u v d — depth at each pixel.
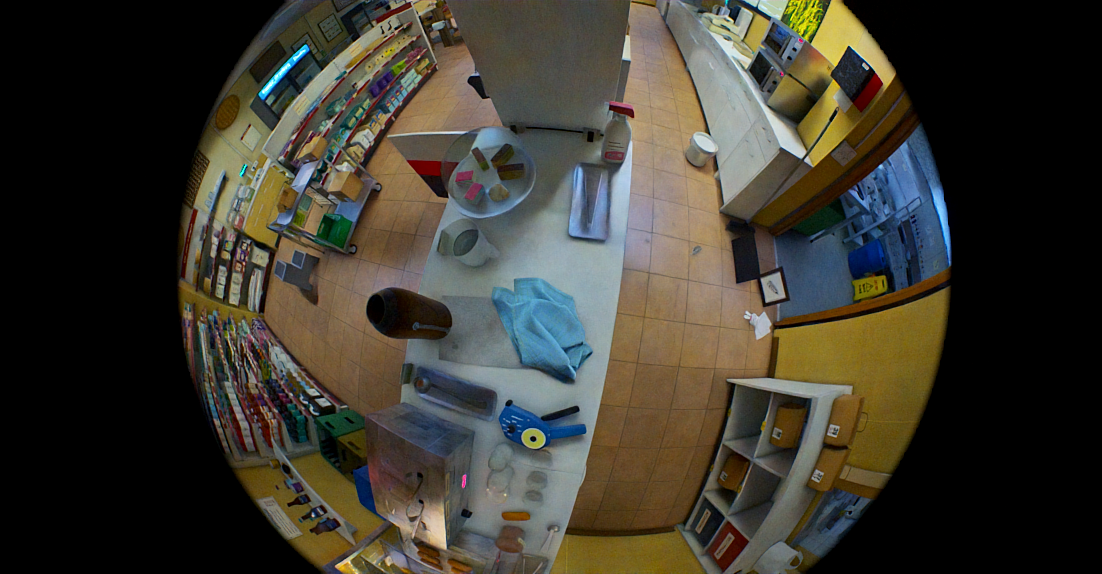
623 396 1.425
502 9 0.326
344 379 1.437
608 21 0.348
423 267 1.688
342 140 1.567
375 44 1.303
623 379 1.455
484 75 0.584
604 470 1.278
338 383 1.423
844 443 0.308
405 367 0.614
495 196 0.678
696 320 1.536
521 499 0.531
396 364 1.493
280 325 1.553
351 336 1.545
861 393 0.413
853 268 1.478
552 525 0.489
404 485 0.357
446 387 0.634
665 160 1.892
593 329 0.677
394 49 1.638
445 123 2.114
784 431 0.744
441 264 0.739
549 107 0.741
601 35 0.398
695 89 2.243
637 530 1.065
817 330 0.974
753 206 1.515
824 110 0.604
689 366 1.455
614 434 1.354
